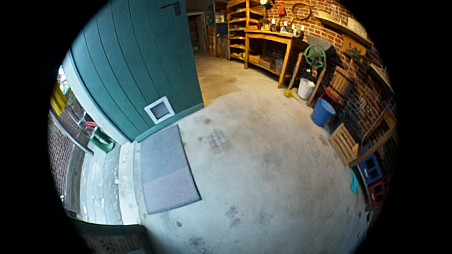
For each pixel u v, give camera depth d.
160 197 0.550
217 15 1.456
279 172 0.635
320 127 0.848
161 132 0.906
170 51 0.500
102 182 0.517
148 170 0.672
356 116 0.516
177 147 0.798
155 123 0.856
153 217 0.451
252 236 0.393
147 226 0.393
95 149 0.807
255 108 1.039
